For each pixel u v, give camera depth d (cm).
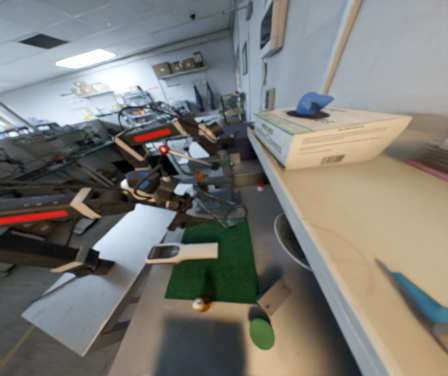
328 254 8.6
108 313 36.5
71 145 244.1
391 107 25.8
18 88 392.5
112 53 294.0
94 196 27.3
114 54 300.9
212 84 369.2
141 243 53.6
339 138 14.9
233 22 243.5
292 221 12.9
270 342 22.6
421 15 20.5
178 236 46.9
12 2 135.6
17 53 223.2
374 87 28.3
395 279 7.8
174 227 26.6
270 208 50.4
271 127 20.8
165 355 25.2
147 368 24.3
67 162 192.8
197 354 24.7
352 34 31.4
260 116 25.8
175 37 277.7
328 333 24.2
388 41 24.9
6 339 90.3
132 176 25.8
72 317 37.1
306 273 32.0
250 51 142.9
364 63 29.6
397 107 24.9
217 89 378.3
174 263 37.0
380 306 7.1
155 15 198.3
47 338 87.2
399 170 15.2
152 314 30.5
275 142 20.3
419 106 22.0
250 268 34.6
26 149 188.4
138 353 26.0
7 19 154.0
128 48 285.8
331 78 39.1
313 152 16.4
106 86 373.0
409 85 22.9
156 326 28.8
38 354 81.7
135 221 64.8
